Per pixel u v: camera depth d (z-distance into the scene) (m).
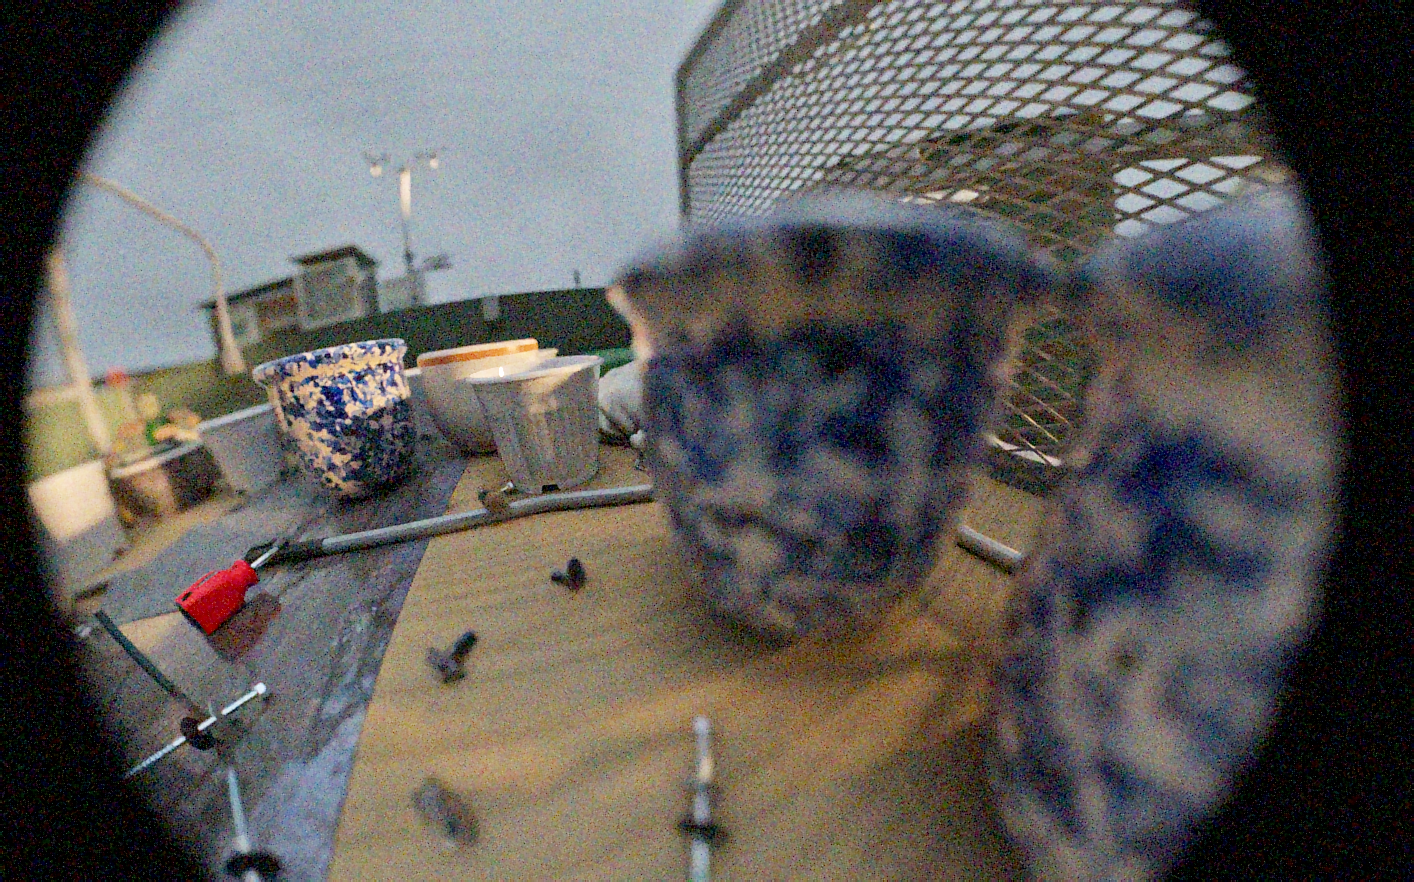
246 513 0.213
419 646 0.129
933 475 0.070
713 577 0.114
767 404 0.076
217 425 0.213
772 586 0.097
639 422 0.412
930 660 0.115
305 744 0.056
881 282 0.051
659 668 0.134
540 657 0.136
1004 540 0.182
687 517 0.111
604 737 0.099
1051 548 0.053
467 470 0.367
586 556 0.219
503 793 0.070
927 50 0.187
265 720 0.054
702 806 0.067
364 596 0.152
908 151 0.271
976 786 0.056
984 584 0.150
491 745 0.088
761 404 0.077
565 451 0.303
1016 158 0.172
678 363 0.091
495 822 0.059
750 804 0.072
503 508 0.251
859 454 0.071
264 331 1.255
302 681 0.082
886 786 0.068
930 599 0.152
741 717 0.108
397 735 0.079
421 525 0.224
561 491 0.315
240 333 1.140
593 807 0.071
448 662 0.114
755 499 0.087
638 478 0.339
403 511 0.264
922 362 0.060
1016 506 0.218
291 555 0.162
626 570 0.205
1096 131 0.098
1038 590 0.053
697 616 0.166
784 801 0.072
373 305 1.540
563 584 0.191
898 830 0.052
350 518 0.241
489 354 0.365
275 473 0.310
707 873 0.050
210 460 0.239
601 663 0.136
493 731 0.094
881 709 0.099
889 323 0.059
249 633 0.090
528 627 0.155
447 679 0.112
